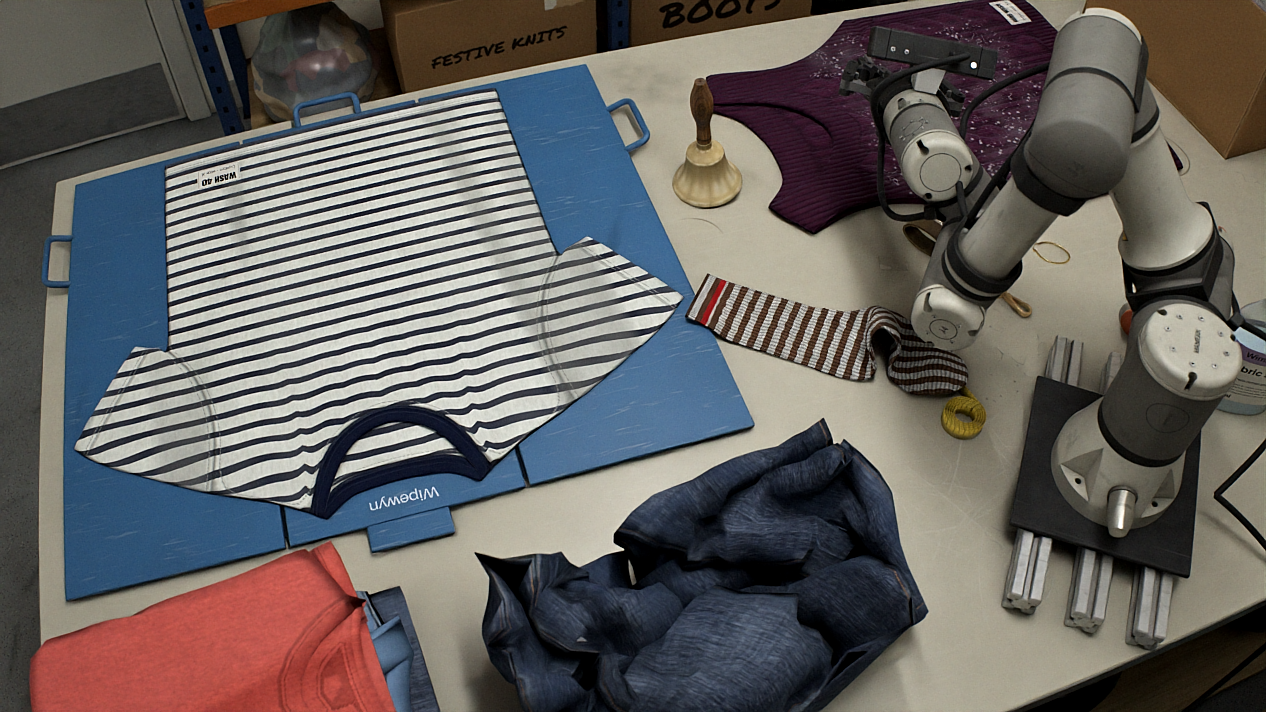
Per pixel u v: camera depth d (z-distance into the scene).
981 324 0.907
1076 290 1.166
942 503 1.004
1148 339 0.821
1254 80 1.210
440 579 0.962
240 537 0.975
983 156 1.279
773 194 1.258
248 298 1.149
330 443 1.034
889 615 0.853
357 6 2.593
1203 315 0.831
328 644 0.838
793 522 0.911
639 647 0.856
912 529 0.988
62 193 1.283
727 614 0.826
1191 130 1.343
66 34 2.362
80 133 2.595
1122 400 0.868
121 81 2.522
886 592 0.855
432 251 1.187
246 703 0.800
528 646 0.814
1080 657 0.904
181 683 0.806
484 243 1.193
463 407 1.059
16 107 2.460
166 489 1.006
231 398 1.067
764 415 1.068
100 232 1.224
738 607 0.833
